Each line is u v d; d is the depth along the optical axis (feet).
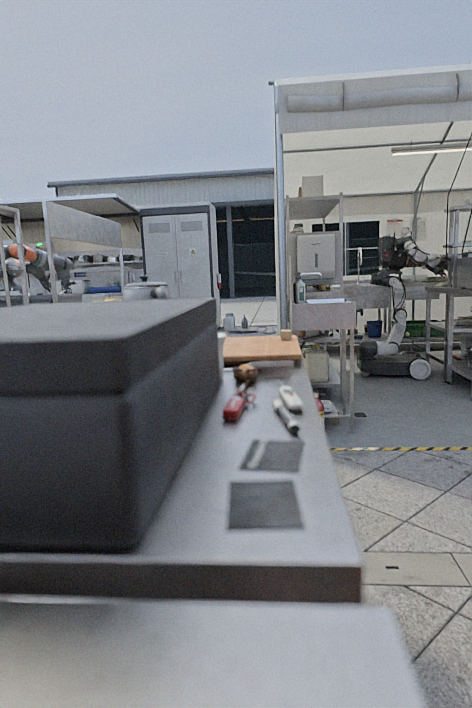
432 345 21.652
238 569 1.283
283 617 1.063
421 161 19.084
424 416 11.504
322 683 0.889
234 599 1.299
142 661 0.958
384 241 15.212
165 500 1.643
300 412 2.598
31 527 1.356
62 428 1.290
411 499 7.463
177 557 1.307
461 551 6.054
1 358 1.272
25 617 1.098
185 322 2.057
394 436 10.234
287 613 1.075
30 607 1.131
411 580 5.539
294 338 4.820
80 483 1.316
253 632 1.022
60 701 0.875
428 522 6.769
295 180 20.354
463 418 11.230
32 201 25.071
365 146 17.948
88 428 1.283
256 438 2.220
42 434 1.299
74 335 1.346
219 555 1.308
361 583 1.256
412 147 17.732
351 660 0.938
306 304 10.151
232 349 4.288
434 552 6.074
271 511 1.528
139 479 1.348
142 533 1.373
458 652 4.481
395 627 1.019
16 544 1.379
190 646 0.991
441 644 4.584
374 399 13.178
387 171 19.721
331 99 8.407
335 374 14.196
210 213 28.825
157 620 1.070
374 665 0.924
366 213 21.679
